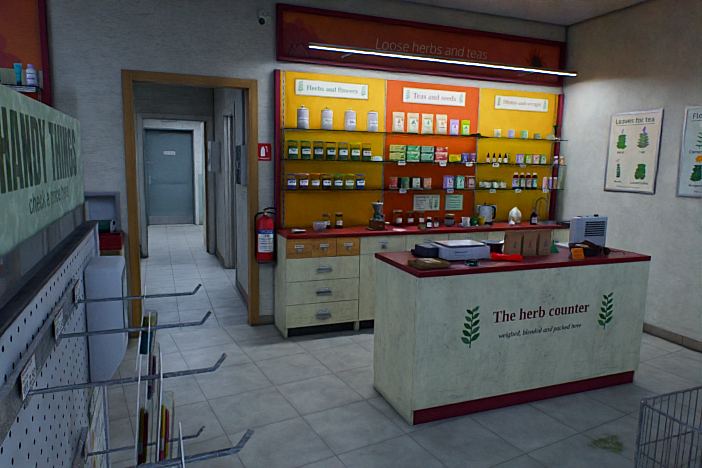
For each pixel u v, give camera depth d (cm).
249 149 431.0
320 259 422.5
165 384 334.6
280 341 417.8
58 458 60.2
